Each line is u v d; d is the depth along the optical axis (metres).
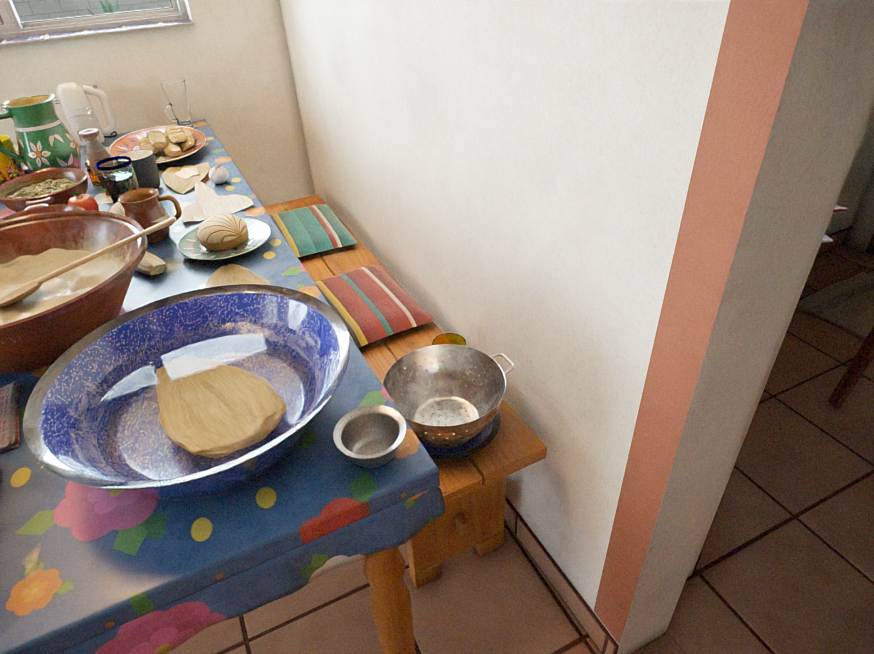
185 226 1.307
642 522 0.962
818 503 1.526
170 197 1.212
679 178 0.678
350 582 1.402
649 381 0.836
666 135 0.676
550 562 1.338
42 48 1.763
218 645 1.294
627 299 0.826
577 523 1.176
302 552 0.667
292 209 2.121
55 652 0.573
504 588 1.372
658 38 0.645
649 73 0.670
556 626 1.294
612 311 0.865
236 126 2.130
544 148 0.894
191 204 1.400
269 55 2.059
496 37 0.919
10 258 1.048
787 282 0.727
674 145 0.670
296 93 2.165
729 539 1.450
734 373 0.789
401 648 0.982
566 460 1.136
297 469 0.715
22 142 1.487
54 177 1.479
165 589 0.598
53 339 0.852
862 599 1.313
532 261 1.026
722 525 1.483
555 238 0.941
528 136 0.922
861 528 1.458
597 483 1.057
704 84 0.610
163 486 0.601
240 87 2.069
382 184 1.613
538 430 1.207
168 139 1.712
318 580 1.410
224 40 1.972
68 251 1.072
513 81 0.914
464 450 1.133
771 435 1.722
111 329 0.800
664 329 0.776
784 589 1.340
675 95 0.647
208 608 0.642
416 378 1.222
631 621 1.131
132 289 1.090
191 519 0.662
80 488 0.706
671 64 0.640
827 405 1.811
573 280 0.931
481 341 1.330
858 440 1.691
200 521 0.659
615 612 1.144
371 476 0.701
